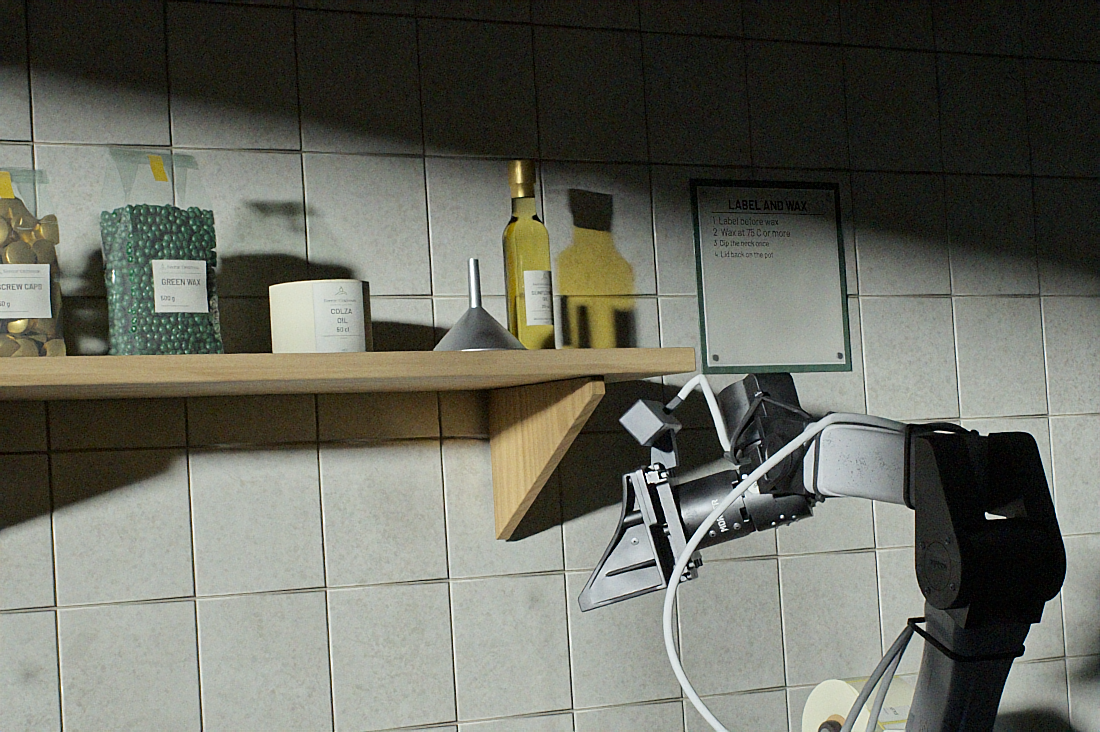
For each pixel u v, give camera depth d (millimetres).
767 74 3264
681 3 3198
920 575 1989
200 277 2647
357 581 2888
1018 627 1987
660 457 2271
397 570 2917
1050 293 3504
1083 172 3556
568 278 3075
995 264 3453
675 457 2274
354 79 2935
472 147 3015
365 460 2906
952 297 3409
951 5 3445
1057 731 3450
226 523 2806
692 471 3153
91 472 2724
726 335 3193
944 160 3418
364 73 2943
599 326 3094
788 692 3208
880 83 3366
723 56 3228
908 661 3318
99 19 2769
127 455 2748
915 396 3358
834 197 3306
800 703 3217
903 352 3353
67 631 2696
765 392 2254
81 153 2746
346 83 2929
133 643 2736
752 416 2263
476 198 3013
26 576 2676
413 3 2986
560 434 2875
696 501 2250
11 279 2535
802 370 3256
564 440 2876
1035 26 3527
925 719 2028
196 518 2787
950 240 3412
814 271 3277
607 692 3060
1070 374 3513
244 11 2865
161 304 2615
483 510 2985
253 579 2818
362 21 2947
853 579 3278
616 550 2260
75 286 2731
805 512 2245
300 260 2880
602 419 3086
